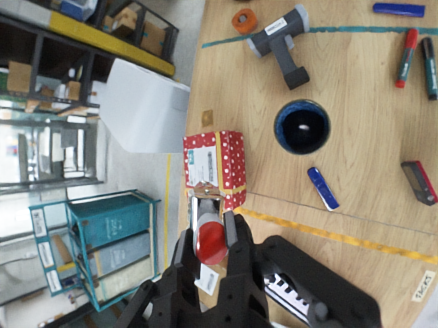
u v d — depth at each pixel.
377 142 0.316
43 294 4.160
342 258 0.367
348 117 0.344
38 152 3.784
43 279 1.830
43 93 1.347
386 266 0.310
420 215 0.271
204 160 0.451
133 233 1.784
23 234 2.268
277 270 0.083
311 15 0.350
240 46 0.464
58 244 2.540
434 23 0.213
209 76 0.529
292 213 0.431
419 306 0.261
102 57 1.234
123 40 1.238
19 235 2.207
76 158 3.118
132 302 0.084
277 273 0.085
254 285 0.074
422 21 0.225
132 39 1.376
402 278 0.288
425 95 0.249
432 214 0.257
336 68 0.343
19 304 3.483
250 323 0.054
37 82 1.784
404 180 0.289
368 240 0.334
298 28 0.342
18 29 0.680
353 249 0.353
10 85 0.748
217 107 0.523
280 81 0.418
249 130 0.476
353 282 0.351
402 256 0.291
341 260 0.368
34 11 0.638
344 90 0.341
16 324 2.935
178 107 0.860
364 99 0.320
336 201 0.366
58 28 0.779
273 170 0.450
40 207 1.265
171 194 1.901
